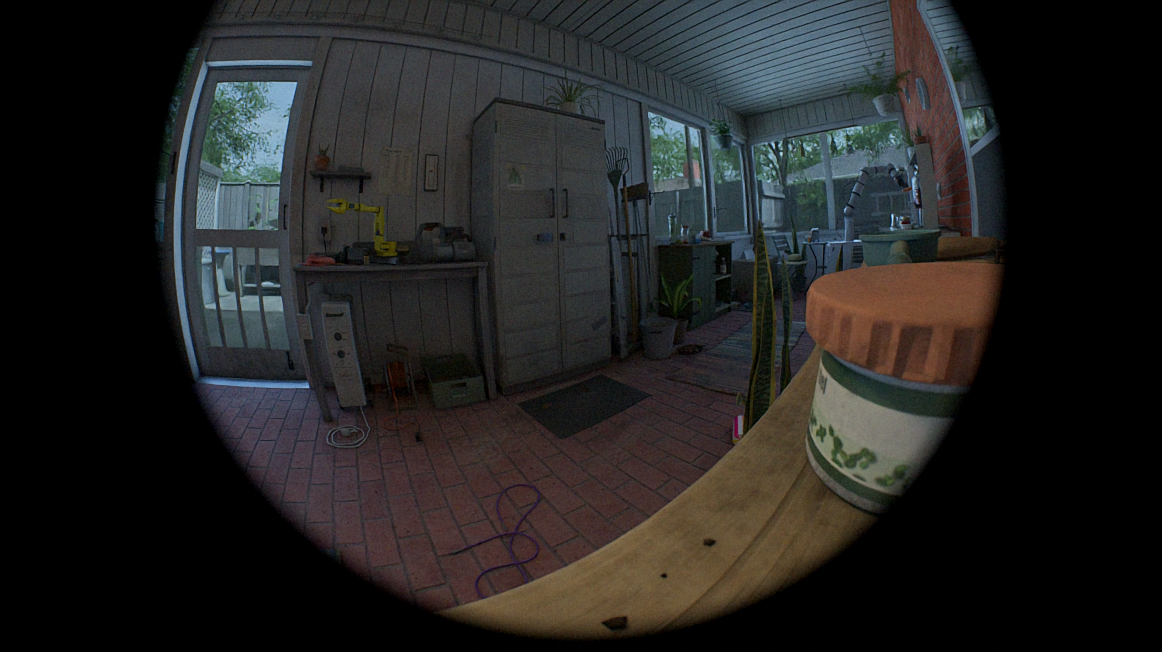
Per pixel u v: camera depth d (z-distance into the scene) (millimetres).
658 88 3128
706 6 2013
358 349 1352
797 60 2565
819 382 51
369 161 1602
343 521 450
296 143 1293
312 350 1003
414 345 1684
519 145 1736
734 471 51
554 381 1784
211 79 897
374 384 1483
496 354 1628
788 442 56
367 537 429
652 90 3063
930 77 981
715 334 2482
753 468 50
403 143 1734
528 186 1756
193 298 822
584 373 1917
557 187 1874
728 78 3216
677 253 2815
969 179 683
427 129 1830
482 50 2042
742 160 4427
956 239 194
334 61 1429
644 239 2925
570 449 1096
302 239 1324
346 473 683
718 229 3889
